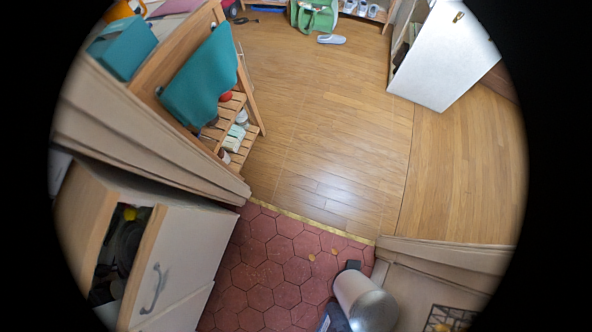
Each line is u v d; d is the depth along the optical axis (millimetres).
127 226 552
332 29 1424
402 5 1208
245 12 1687
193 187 516
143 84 310
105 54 214
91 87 168
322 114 1193
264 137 1167
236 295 889
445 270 396
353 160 1083
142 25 256
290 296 875
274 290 890
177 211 442
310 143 1134
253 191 1065
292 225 993
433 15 611
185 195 775
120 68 252
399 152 1080
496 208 900
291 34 1486
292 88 1276
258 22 1592
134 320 331
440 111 1133
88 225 216
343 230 965
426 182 1007
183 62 387
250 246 971
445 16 583
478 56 649
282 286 895
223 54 452
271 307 861
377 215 975
